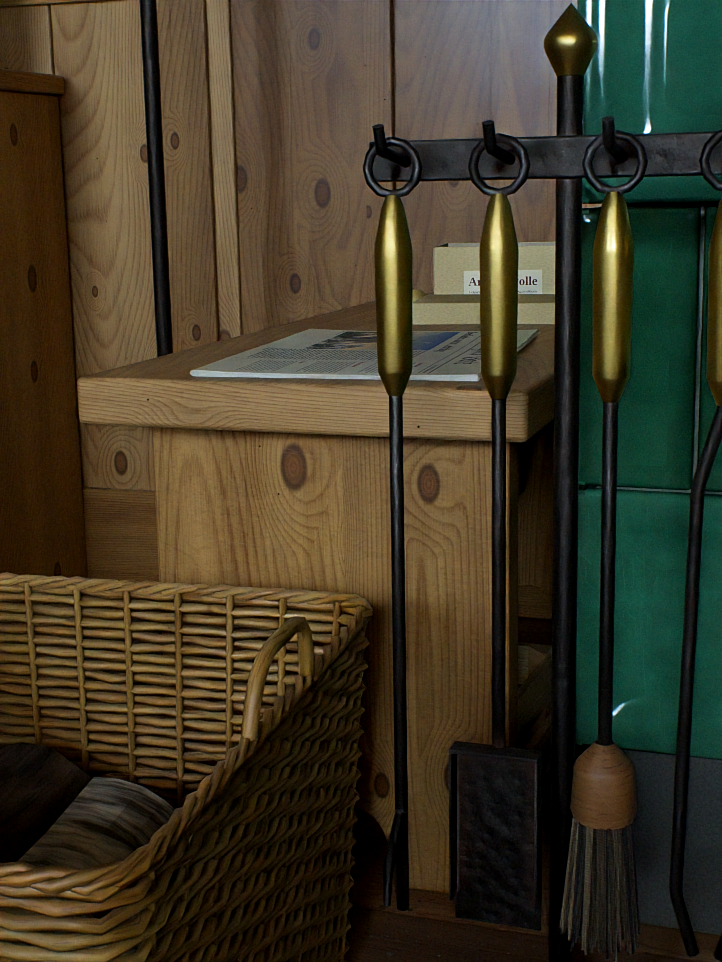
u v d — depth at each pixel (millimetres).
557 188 859
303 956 957
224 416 1113
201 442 1203
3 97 1920
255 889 826
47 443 2070
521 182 828
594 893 888
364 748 1211
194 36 1967
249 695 788
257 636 1083
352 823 1048
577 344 875
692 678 855
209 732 1108
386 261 855
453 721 1178
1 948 655
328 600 1059
